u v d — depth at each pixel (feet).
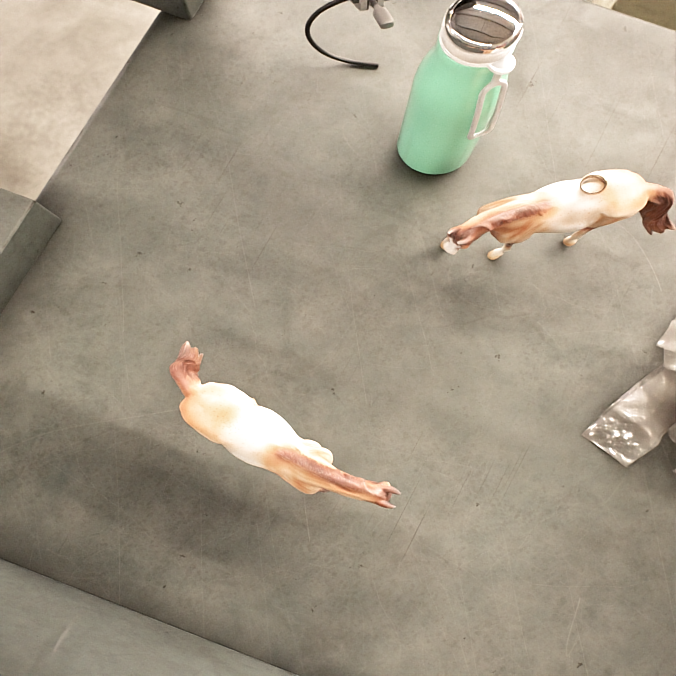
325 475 1.516
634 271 2.088
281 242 2.096
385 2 2.224
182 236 2.097
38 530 1.958
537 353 2.047
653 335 2.058
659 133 2.159
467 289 2.076
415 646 1.915
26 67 5.913
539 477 1.990
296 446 1.602
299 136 2.150
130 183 2.123
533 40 2.206
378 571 1.946
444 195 2.123
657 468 1.996
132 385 2.025
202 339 2.047
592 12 2.223
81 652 1.542
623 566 1.953
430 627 1.923
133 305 2.062
